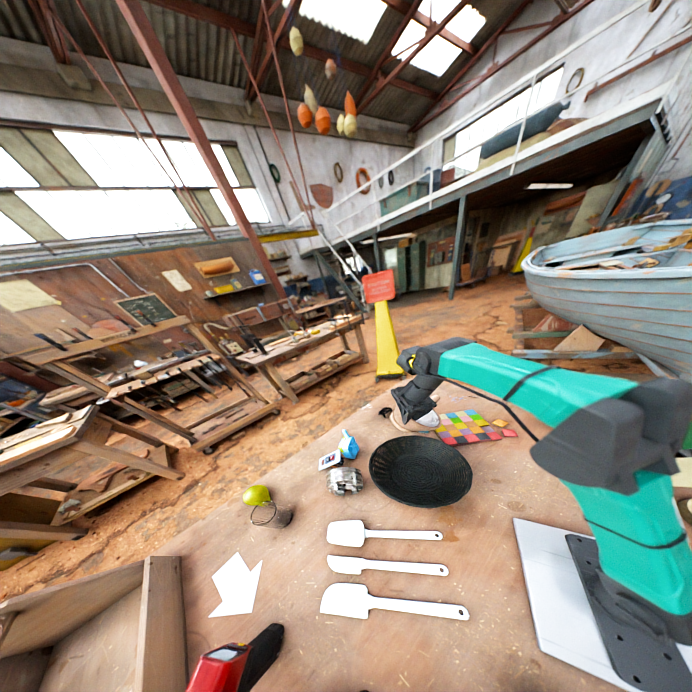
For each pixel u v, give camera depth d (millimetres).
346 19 3671
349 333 4557
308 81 4376
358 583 372
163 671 305
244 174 4718
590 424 156
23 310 2173
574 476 193
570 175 4423
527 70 4902
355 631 323
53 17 2447
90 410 1439
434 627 308
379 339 1949
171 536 1251
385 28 3987
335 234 6646
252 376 3532
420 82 5305
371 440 674
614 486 176
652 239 2401
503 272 6871
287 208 5478
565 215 5907
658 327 925
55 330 2365
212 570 446
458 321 3527
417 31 4245
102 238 3829
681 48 3883
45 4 2341
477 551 372
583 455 174
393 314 5196
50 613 353
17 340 2234
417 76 5157
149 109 3510
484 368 243
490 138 2994
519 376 211
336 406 2087
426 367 327
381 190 6967
